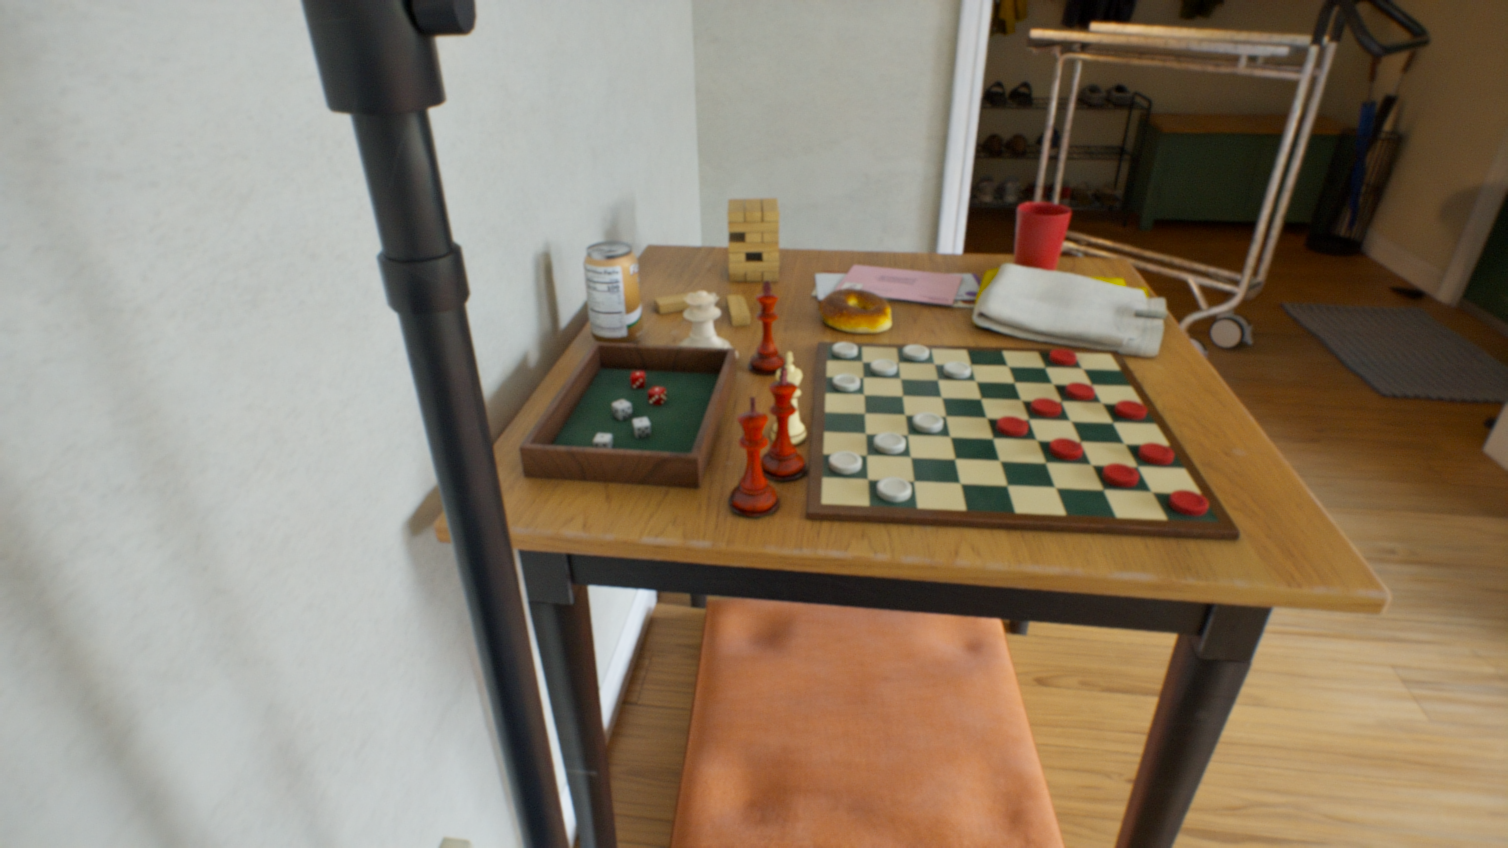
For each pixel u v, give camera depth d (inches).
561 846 18.63
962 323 43.38
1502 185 111.24
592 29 46.20
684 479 30.30
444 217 11.74
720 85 73.75
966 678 53.98
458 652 34.15
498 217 35.61
